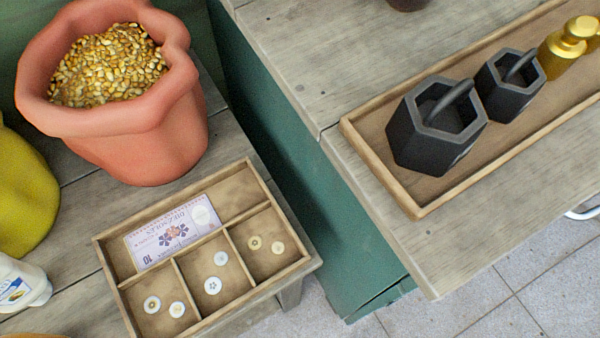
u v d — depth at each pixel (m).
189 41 0.543
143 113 0.468
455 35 0.479
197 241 0.592
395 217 0.383
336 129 0.425
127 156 0.556
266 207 0.630
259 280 0.590
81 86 0.522
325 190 0.593
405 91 0.431
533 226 0.378
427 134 0.341
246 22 0.490
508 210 0.385
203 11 0.734
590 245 1.238
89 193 0.656
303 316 1.158
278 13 0.496
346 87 0.448
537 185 0.396
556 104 0.427
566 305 1.163
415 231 0.377
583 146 0.414
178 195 0.619
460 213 0.384
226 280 0.590
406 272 0.452
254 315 1.019
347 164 0.407
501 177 0.400
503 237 0.374
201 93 0.628
